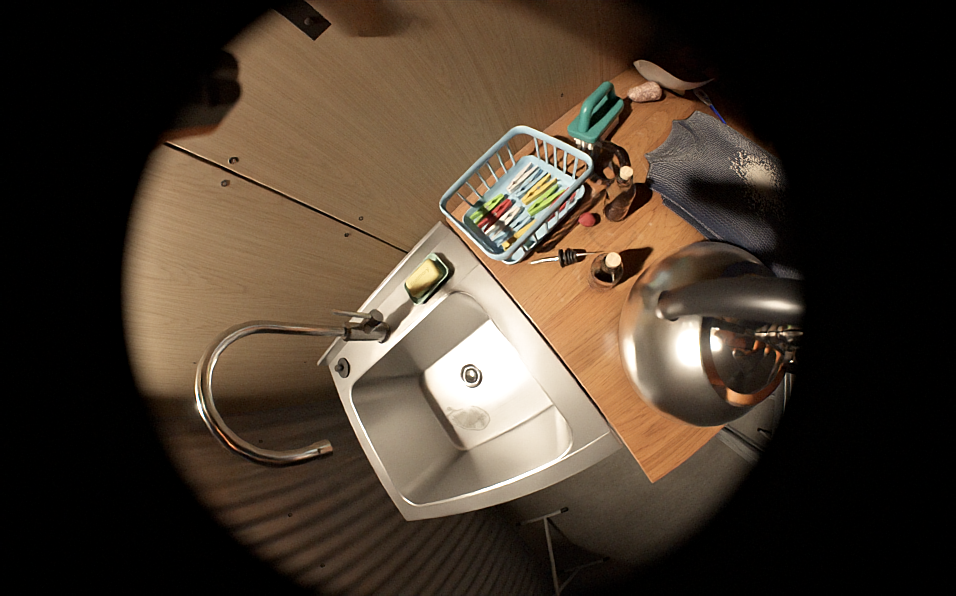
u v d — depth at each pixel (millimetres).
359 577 298
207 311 216
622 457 771
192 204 123
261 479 386
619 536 589
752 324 70
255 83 94
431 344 574
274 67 94
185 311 181
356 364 508
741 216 141
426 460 514
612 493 725
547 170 329
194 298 186
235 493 273
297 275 308
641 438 199
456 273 417
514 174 358
